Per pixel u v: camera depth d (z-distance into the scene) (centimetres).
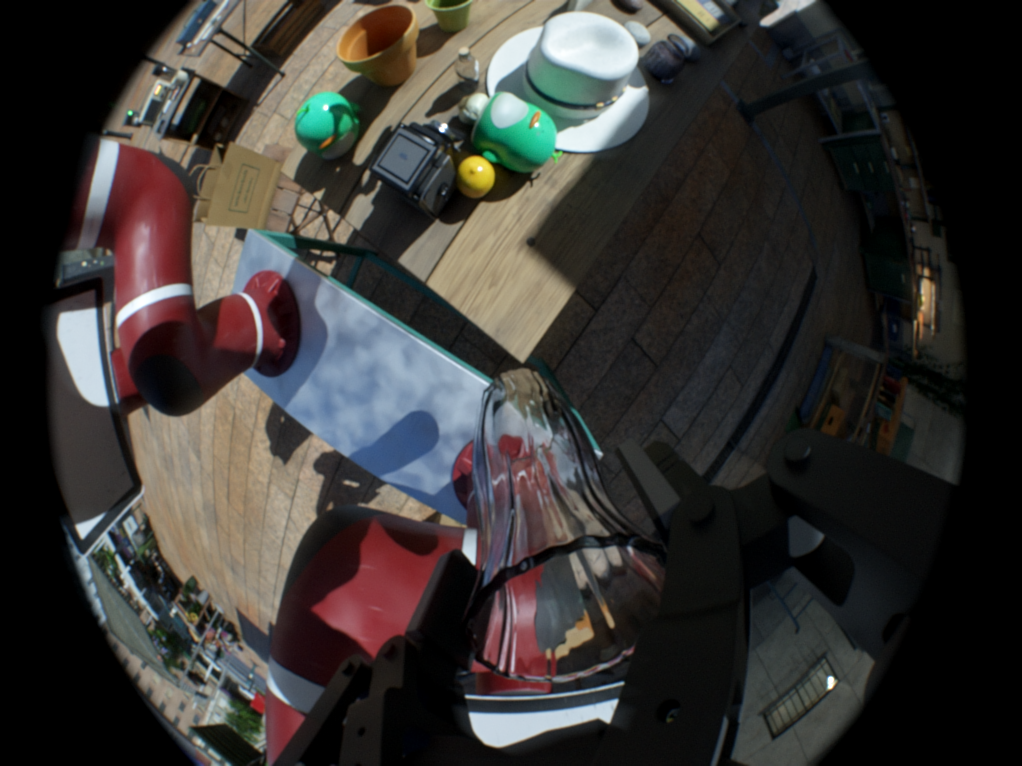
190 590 182.8
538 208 43.4
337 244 78.2
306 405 50.6
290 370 48.4
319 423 51.7
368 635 15.9
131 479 8.9
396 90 35.3
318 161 37.9
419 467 54.9
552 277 46.6
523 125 30.8
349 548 19.2
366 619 16.3
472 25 31.3
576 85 30.0
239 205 48.8
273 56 63.2
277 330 42.4
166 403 14.9
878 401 65.9
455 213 43.1
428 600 6.8
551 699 17.4
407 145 27.6
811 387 137.8
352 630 15.5
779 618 190.2
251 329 35.2
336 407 50.9
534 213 43.6
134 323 9.0
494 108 29.6
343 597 16.5
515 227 44.2
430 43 32.3
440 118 38.0
